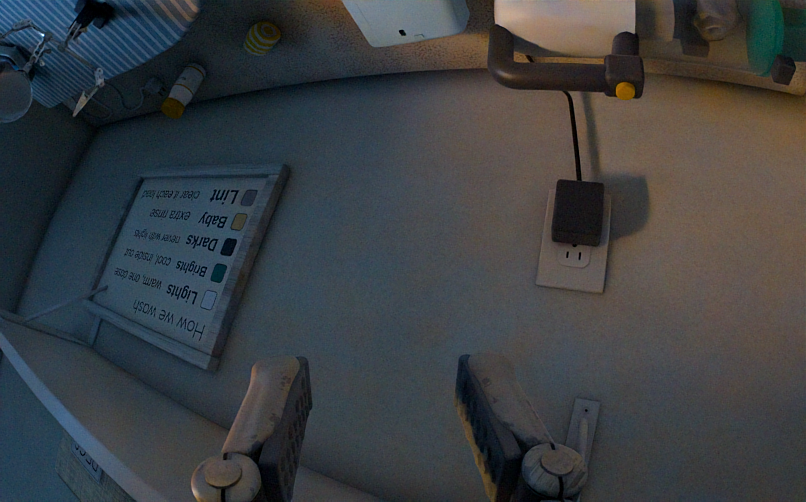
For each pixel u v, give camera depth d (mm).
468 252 439
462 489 348
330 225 520
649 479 293
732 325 312
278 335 484
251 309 514
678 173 385
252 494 56
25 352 361
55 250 830
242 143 662
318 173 564
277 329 488
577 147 421
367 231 496
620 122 432
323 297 482
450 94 537
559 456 64
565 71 299
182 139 752
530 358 375
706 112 396
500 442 70
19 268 839
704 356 314
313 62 588
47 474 559
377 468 383
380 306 451
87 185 879
